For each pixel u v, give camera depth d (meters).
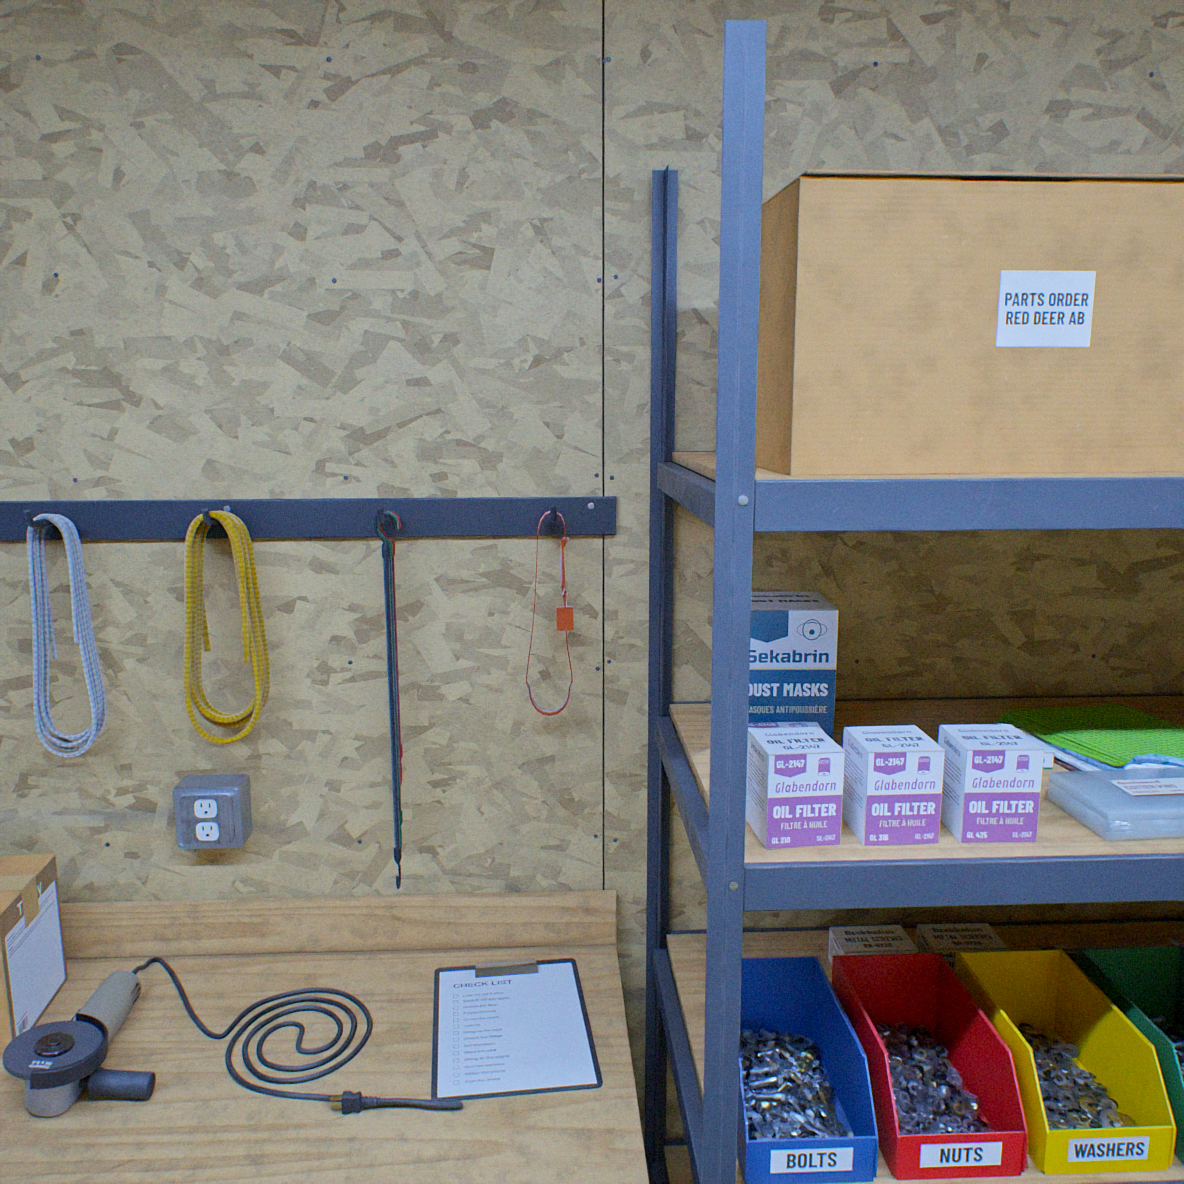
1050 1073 1.307
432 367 1.550
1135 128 1.531
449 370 1.552
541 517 1.585
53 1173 1.202
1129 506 1.001
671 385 1.547
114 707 1.625
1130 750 1.318
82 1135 1.264
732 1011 1.080
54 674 1.611
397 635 1.624
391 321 1.535
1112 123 1.528
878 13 1.486
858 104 1.508
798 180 1.003
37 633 1.530
